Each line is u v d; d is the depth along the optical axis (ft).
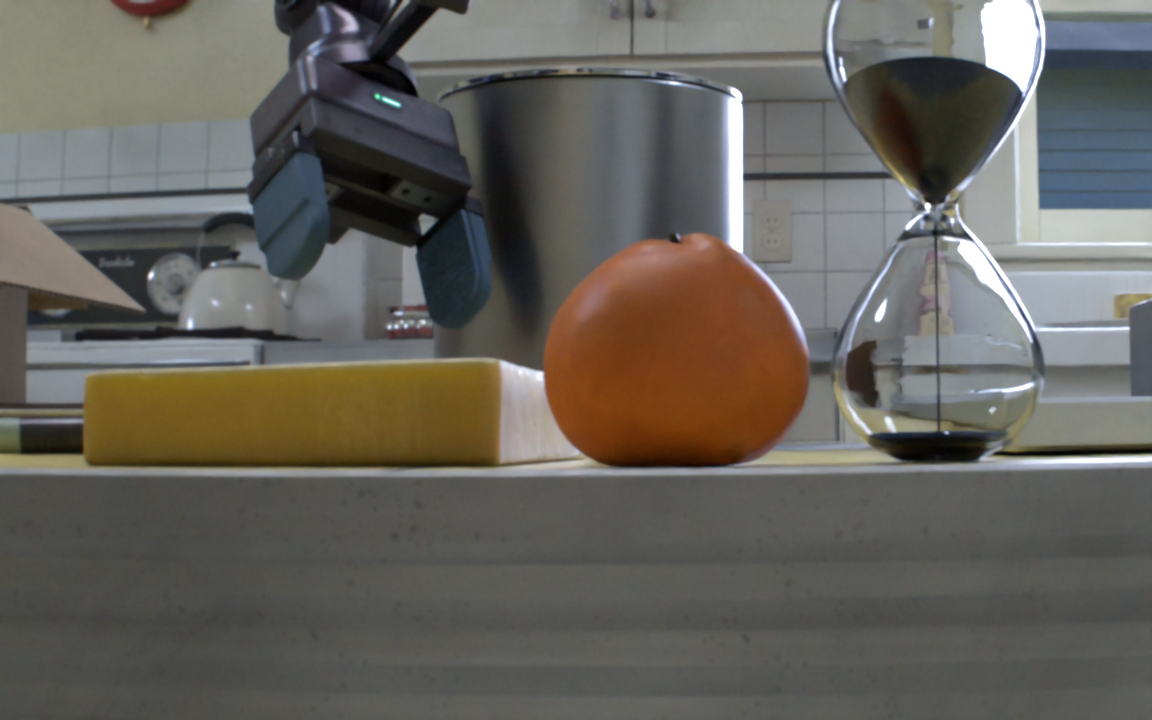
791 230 9.654
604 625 0.929
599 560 0.931
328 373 1.221
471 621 0.923
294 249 2.176
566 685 0.924
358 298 9.168
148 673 0.906
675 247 1.154
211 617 0.912
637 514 0.928
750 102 9.706
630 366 1.096
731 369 1.114
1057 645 0.941
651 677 0.925
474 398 1.224
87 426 1.215
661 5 8.650
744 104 9.677
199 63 9.498
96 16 9.467
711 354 1.108
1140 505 0.947
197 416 1.218
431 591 0.918
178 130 9.442
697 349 1.105
